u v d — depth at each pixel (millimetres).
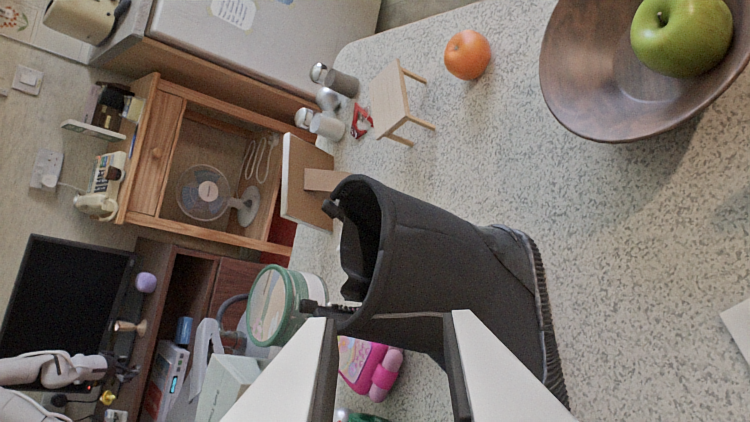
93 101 2306
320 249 1013
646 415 538
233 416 102
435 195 820
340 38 2279
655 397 535
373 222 607
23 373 1665
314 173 971
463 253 579
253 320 975
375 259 591
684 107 526
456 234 583
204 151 2627
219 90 2324
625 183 605
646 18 534
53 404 2267
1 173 2185
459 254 574
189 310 2309
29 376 1679
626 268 584
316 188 962
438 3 2164
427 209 573
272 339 913
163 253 2169
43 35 2238
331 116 1083
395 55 970
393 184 898
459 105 824
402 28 971
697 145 557
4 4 2162
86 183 2353
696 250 536
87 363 1849
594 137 568
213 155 2652
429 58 899
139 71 2289
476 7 842
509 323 592
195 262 2370
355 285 557
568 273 632
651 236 571
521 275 625
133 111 2083
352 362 802
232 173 2707
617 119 582
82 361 1837
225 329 2254
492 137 762
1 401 1511
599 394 576
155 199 2118
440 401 730
